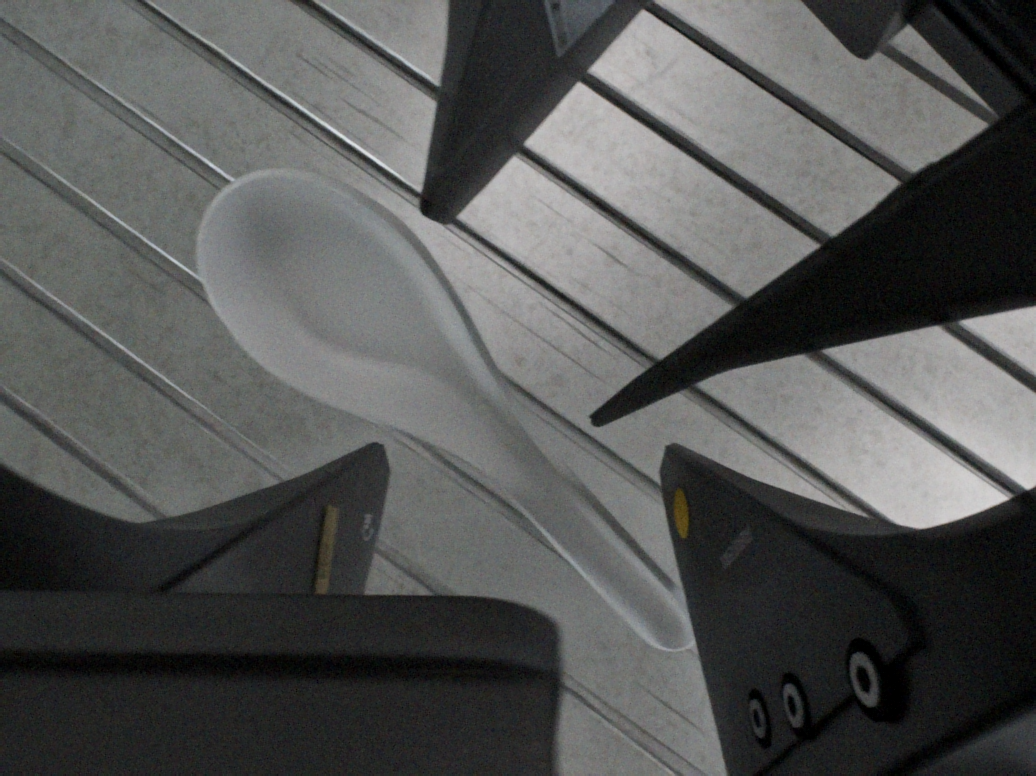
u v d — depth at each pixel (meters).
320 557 0.109
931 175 0.064
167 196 0.400
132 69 0.406
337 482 0.118
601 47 0.128
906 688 0.063
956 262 0.064
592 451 0.399
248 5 0.407
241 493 0.389
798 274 0.079
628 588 0.145
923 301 0.069
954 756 0.059
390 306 0.146
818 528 0.080
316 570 0.109
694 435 0.387
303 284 0.144
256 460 0.398
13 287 0.399
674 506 0.141
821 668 0.078
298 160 0.401
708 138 0.398
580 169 0.398
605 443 0.388
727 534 0.109
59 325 0.396
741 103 0.399
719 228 0.395
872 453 0.385
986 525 0.052
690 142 0.401
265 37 0.406
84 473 0.390
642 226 0.397
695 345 0.098
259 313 0.141
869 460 0.385
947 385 0.387
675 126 0.399
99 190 0.401
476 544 0.385
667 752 0.388
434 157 0.121
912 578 0.062
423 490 0.387
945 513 0.383
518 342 0.392
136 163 0.402
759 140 0.398
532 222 0.396
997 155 0.055
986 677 0.052
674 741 0.377
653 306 0.392
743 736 0.106
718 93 0.400
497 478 0.146
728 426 0.388
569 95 0.401
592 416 0.128
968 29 0.099
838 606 0.074
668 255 0.406
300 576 0.102
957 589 0.055
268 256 0.141
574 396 0.390
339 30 0.418
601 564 0.146
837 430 0.386
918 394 0.387
